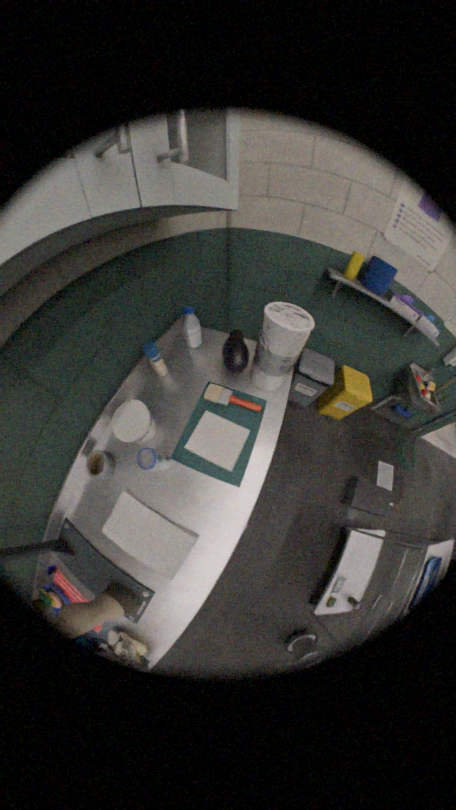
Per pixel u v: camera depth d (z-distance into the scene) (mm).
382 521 793
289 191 360
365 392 992
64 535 263
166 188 90
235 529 349
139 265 376
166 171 68
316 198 336
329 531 878
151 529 333
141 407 453
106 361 434
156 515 357
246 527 980
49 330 220
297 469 1202
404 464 1036
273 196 418
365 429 1337
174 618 165
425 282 300
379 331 770
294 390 1353
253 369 552
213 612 531
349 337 967
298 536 899
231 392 543
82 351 335
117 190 54
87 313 303
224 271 948
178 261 523
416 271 304
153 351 485
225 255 847
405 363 782
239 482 417
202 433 487
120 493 389
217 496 400
